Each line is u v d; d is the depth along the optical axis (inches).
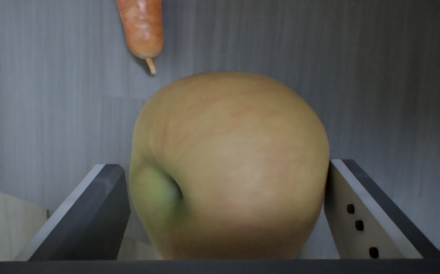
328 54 5.33
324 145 4.09
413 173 4.95
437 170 4.81
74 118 8.31
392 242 2.79
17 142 9.56
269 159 3.41
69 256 2.91
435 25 4.63
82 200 3.62
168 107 3.82
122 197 4.43
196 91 3.76
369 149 5.20
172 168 3.74
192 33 6.46
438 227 4.88
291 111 3.75
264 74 5.87
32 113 9.08
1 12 9.24
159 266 2.00
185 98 3.75
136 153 4.41
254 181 3.39
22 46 8.97
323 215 5.65
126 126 7.53
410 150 4.94
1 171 10.10
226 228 3.47
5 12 9.16
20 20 8.89
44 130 8.92
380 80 5.02
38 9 8.50
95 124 7.99
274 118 3.55
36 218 12.02
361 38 5.08
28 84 9.03
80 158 8.37
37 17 8.56
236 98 3.57
